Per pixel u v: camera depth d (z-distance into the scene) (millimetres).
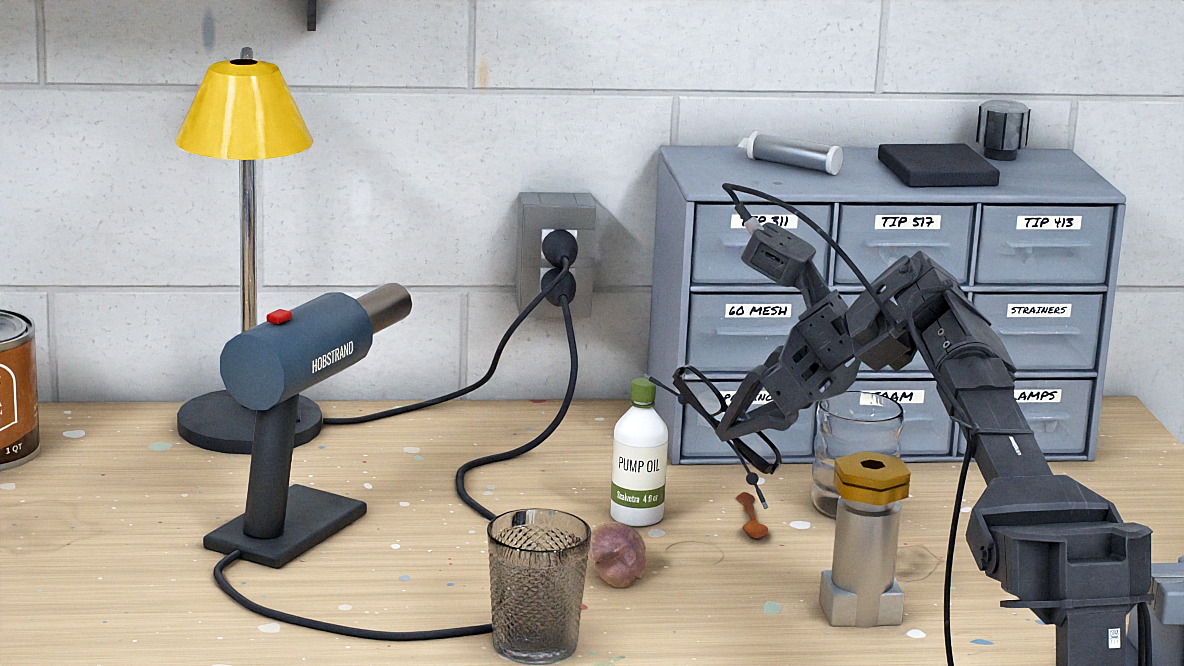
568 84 2288
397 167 2295
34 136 2241
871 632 1924
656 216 2326
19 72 2219
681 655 1872
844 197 2169
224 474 2176
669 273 2247
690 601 1965
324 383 2362
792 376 1792
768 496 2180
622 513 2100
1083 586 1508
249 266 2225
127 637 1862
